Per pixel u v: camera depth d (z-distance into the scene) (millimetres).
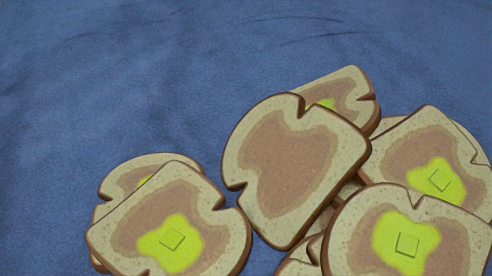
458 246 279
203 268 315
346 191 348
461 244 280
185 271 314
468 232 285
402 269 270
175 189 368
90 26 661
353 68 432
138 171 405
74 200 399
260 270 332
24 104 525
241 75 518
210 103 485
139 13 672
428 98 460
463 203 314
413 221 292
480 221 290
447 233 286
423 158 339
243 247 325
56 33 661
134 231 341
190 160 410
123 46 599
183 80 522
